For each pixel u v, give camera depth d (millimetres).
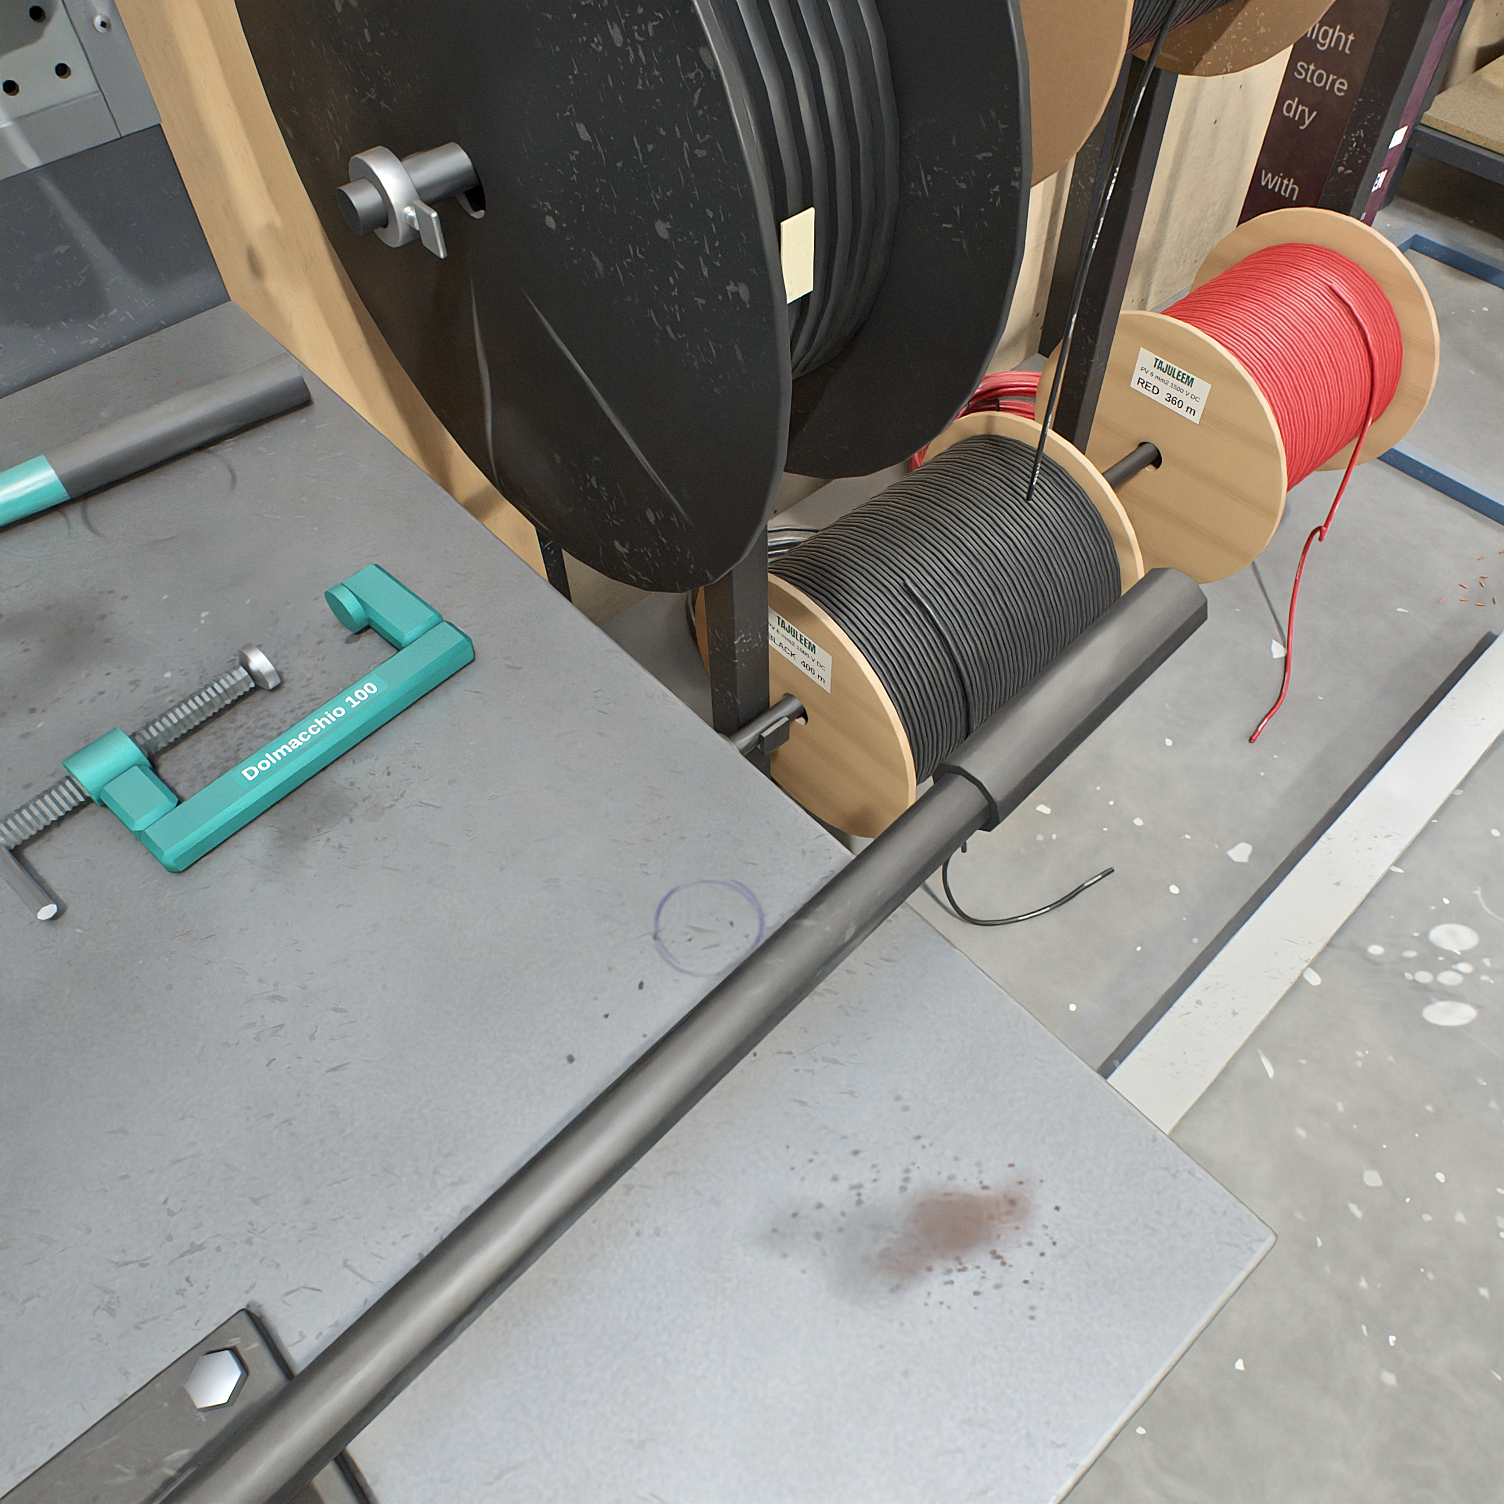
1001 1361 360
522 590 556
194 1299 374
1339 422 1371
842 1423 351
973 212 553
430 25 543
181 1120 408
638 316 544
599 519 698
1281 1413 1102
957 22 504
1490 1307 1153
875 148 557
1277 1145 1249
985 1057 418
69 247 631
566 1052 421
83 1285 377
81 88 592
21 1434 352
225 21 789
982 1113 406
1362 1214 1206
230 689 504
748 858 468
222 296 700
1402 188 2377
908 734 1082
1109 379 1364
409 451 1068
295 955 445
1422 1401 1106
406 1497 342
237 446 621
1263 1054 1308
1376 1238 1192
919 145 556
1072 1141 400
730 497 570
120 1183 396
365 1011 431
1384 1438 1089
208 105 809
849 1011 429
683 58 426
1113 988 1357
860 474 730
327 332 955
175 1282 377
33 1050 424
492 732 507
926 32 519
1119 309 1167
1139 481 1412
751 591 1015
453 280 671
